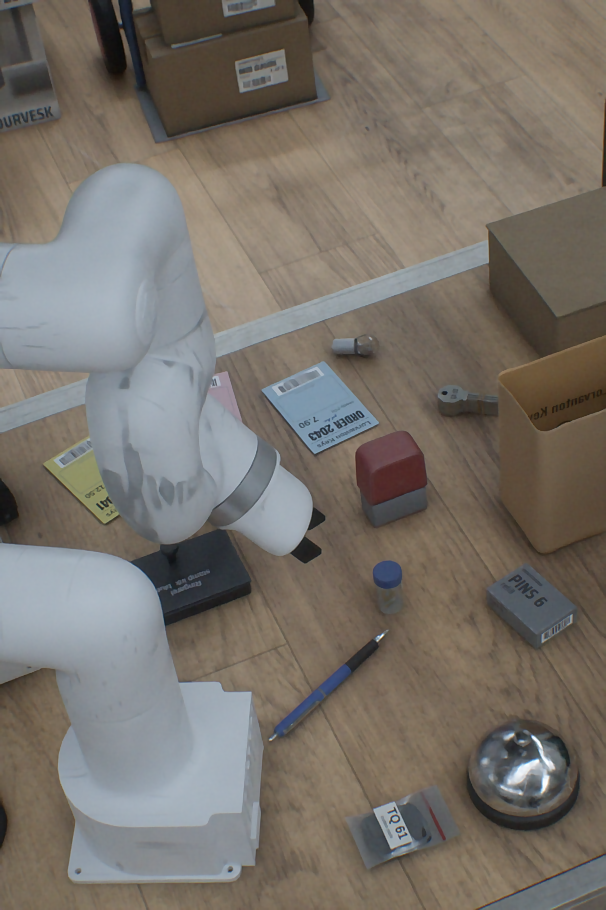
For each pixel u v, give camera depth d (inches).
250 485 47.12
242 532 48.11
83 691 40.73
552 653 49.78
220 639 51.63
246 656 51.03
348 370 59.94
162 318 41.69
